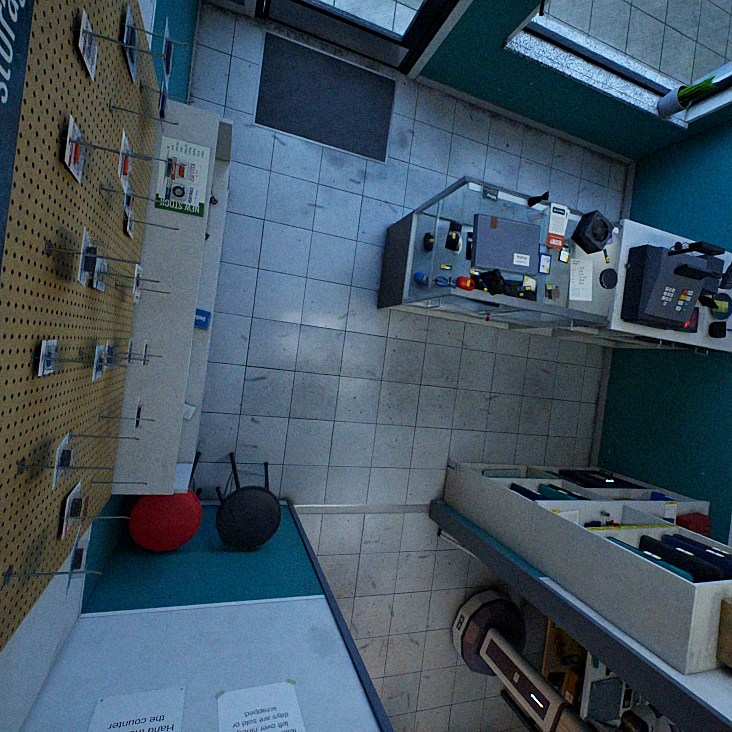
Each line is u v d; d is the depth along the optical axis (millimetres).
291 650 1333
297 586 1697
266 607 1537
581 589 1867
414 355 2882
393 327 2819
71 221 835
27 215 655
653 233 2290
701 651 1473
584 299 2143
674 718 1371
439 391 2962
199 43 2339
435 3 2206
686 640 1455
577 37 2528
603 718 2603
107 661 1197
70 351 920
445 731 3110
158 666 1202
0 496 681
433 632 3036
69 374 932
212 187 1953
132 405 1543
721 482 2592
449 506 2926
